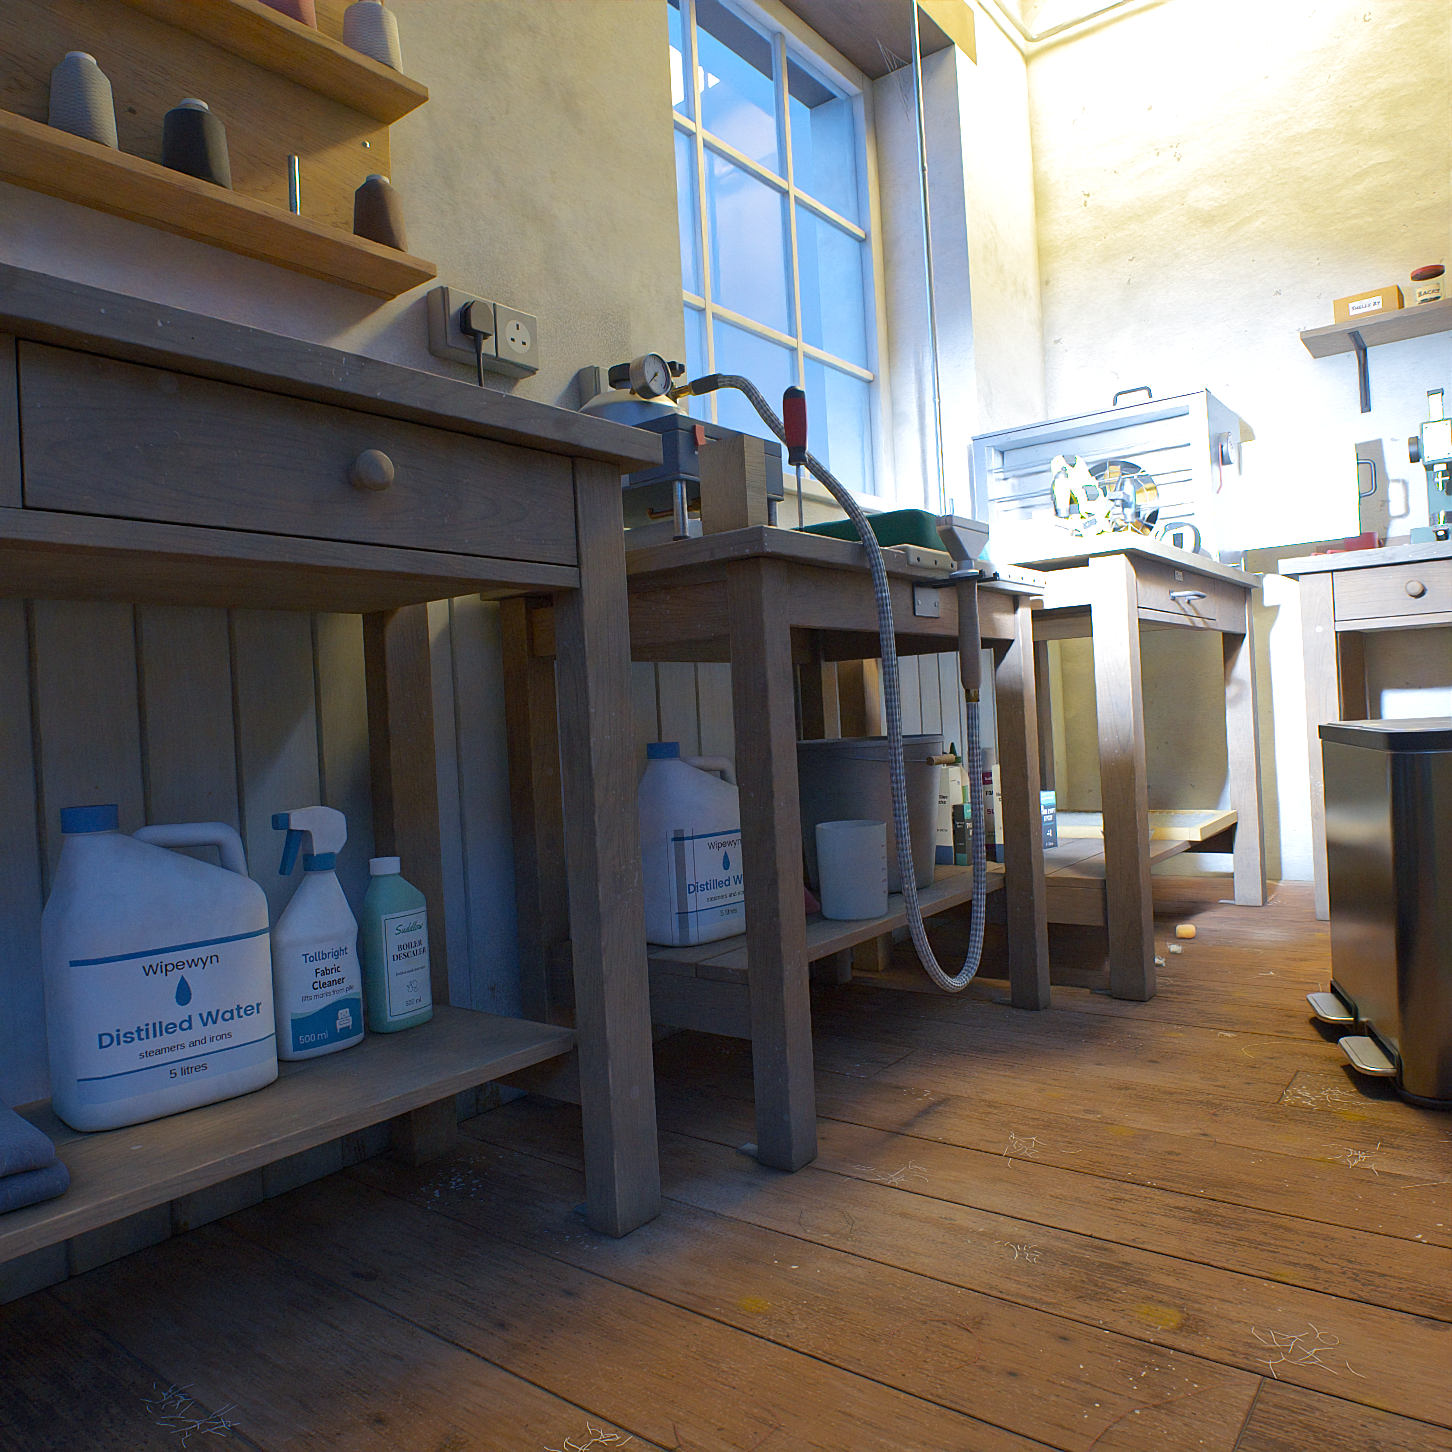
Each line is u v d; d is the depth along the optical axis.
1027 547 2.011
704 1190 1.254
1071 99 3.365
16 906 1.087
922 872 1.846
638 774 1.844
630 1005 1.170
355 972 1.160
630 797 1.184
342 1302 1.040
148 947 0.951
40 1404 0.891
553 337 1.724
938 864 2.271
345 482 0.921
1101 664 1.954
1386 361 2.870
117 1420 0.866
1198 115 3.136
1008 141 3.298
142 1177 0.825
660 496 1.500
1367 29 2.860
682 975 1.401
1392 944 1.411
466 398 0.987
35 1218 0.758
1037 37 3.378
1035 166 3.446
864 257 3.149
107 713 1.166
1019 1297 0.987
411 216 1.512
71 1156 0.874
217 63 1.271
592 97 1.818
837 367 3.002
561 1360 0.927
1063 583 2.004
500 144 1.649
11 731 1.090
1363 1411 0.797
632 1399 0.868
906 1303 0.989
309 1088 1.023
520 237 1.675
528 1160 1.369
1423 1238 1.042
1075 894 2.011
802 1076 1.309
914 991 2.093
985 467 2.848
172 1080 0.961
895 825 1.430
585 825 1.150
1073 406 3.402
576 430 1.099
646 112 1.929
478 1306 1.023
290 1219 1.230
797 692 2.244
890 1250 1.089
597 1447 0.810
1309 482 2.663
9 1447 0.835
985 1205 1.176
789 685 1.321
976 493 2.867
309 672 1.362
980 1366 0.886
